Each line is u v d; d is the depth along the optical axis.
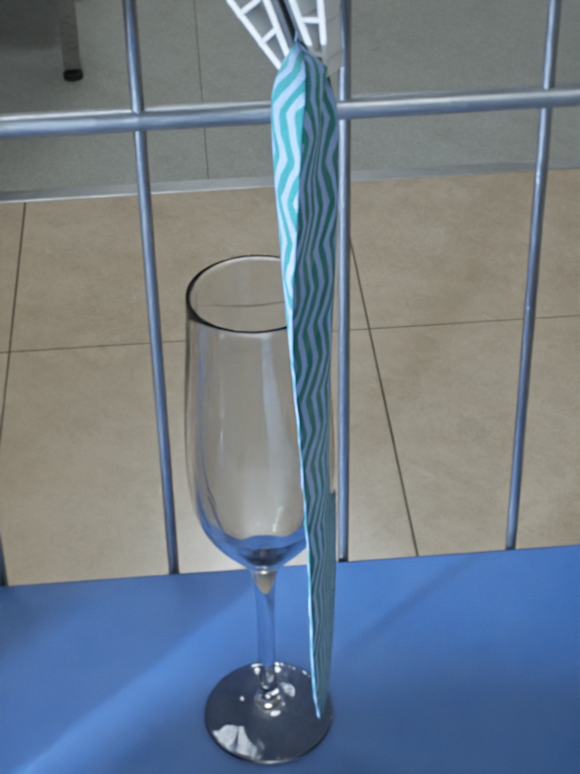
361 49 3.471
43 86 3.358
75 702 0.713
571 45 3.464
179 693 0.716
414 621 0.750
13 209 2.946
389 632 0.744
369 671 0.725
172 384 2.497
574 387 2.468
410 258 2.780
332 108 0.435
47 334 2.615
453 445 2.359
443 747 0.688
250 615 0.755
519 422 0.750
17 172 3.059
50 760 0.687
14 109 3.275
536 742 0.689
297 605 0.760
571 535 2.195
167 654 0.736
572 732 0.693
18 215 2.928
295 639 0.742
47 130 0.642
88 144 3.145
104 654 0.737
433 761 0.682
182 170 3.052
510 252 2.788
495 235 2.835
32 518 2.248
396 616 0.753
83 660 0.734
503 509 2.241
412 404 2.442
